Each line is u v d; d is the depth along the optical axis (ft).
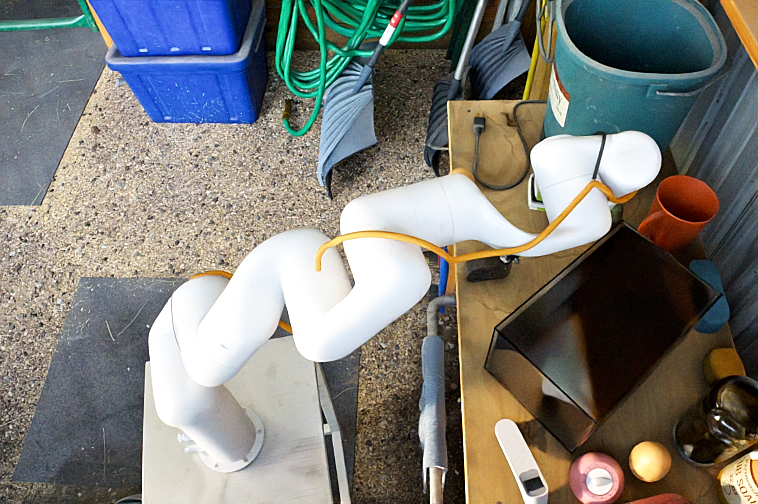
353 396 6.184
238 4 7.417
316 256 2.276
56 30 10.166
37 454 5.883
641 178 2.316
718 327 3.365
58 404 6.197
